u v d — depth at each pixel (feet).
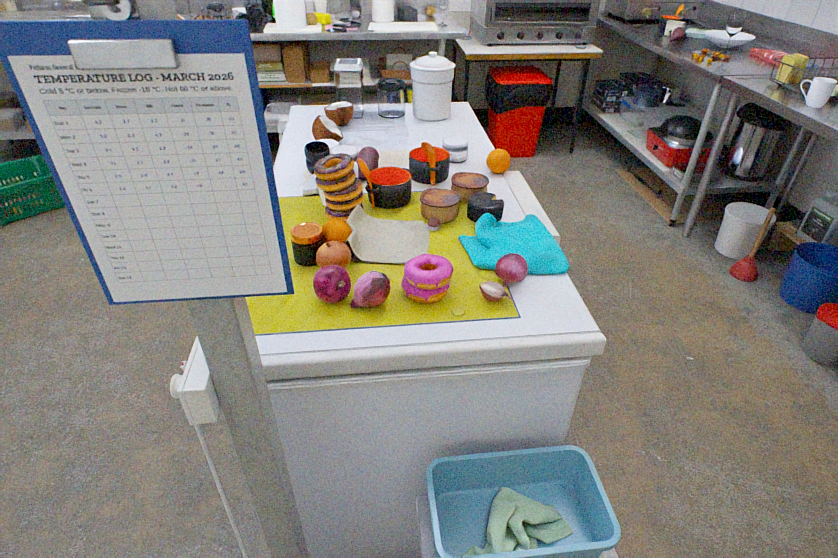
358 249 4.054
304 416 3.447
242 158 1.792
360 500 4.112
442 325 3.431
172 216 1.887
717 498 5.561
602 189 11.595
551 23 11.587
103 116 1.658
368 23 11.598
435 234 4.369
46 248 9.304
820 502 5.542
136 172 1.777
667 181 10.227
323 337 3.319
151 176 1.791
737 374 7.048
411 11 11.771
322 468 3.806
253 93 1.675
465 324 3.443
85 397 6.549
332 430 3.566
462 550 3.456
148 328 7.617
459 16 13.000
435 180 5.123
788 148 10.053
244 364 2.429
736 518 5.381
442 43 11.192
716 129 12.079
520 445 3.932
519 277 3.695
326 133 5.703
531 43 12.063
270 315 3.483
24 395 6.560
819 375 7.056
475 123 6.604
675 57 9.617
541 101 12.049
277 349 3.224
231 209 1.899
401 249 4.146
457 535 3.537
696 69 9.035
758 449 6.073
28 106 1.618
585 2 11.410
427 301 3.573
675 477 5.758
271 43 11.348
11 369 6.916
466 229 4.444
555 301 3.658
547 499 3.762
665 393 6.752
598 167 12.569
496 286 3.647
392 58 12.617
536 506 3.620
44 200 10.230
